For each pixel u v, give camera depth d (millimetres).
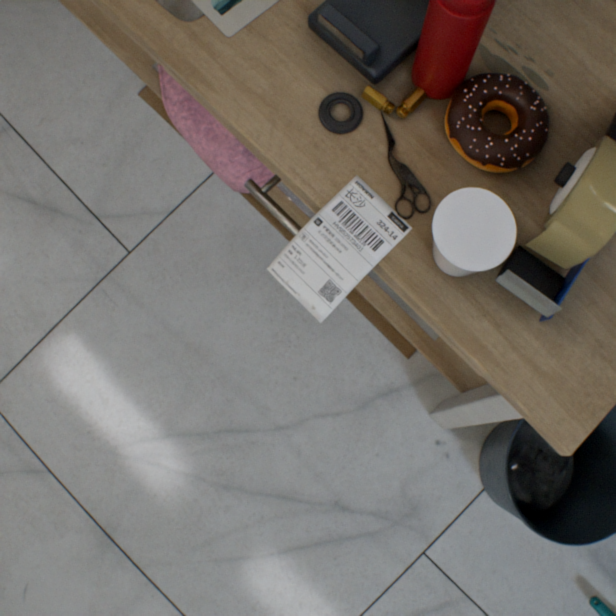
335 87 790
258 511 1449
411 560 1432
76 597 1422
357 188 771
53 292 1521
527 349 744
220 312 1513
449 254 676
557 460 1399
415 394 1485
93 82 1596
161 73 1375
